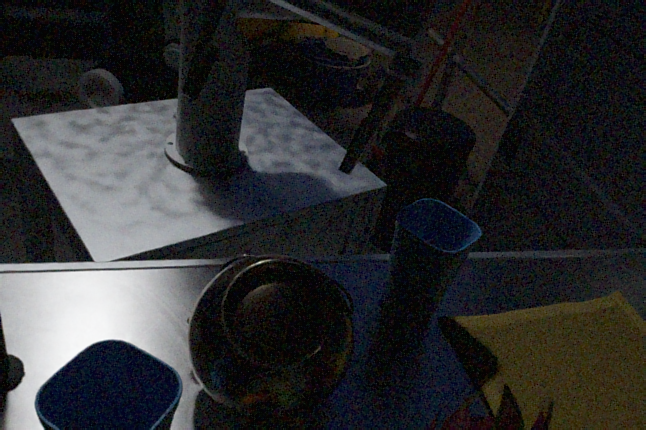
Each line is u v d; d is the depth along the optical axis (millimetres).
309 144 1013
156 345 469
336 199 896
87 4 2946
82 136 894
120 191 807
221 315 383
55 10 2812
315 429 437
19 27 3105
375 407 463
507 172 1804
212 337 394
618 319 600
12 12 2704
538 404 493
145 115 980
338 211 919
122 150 886
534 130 1684
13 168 2155
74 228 732
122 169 848
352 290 564
